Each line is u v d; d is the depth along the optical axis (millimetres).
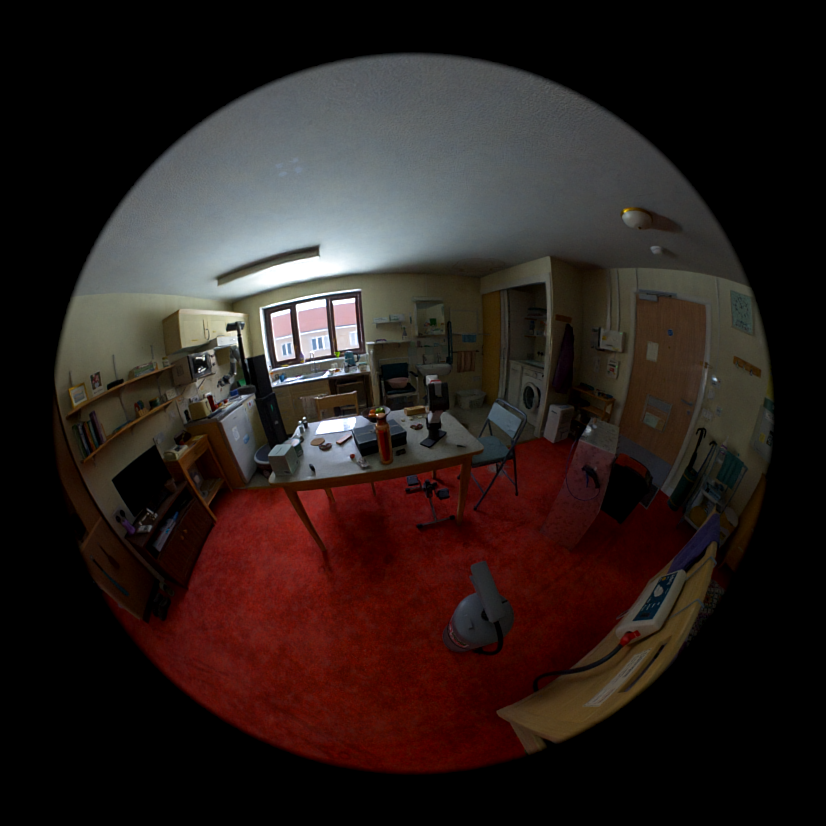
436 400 913
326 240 1343
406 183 704
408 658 531
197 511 991
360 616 768
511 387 3135
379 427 924
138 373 578
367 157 440
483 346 3505
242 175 252
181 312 959
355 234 1344
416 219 1180
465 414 3348
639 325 1189
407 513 1560
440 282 2958
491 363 3364
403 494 1772
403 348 3250
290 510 1539
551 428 2261
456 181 669
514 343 2939
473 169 535
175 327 959
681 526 530
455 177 630
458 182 677
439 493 1553
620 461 1055
